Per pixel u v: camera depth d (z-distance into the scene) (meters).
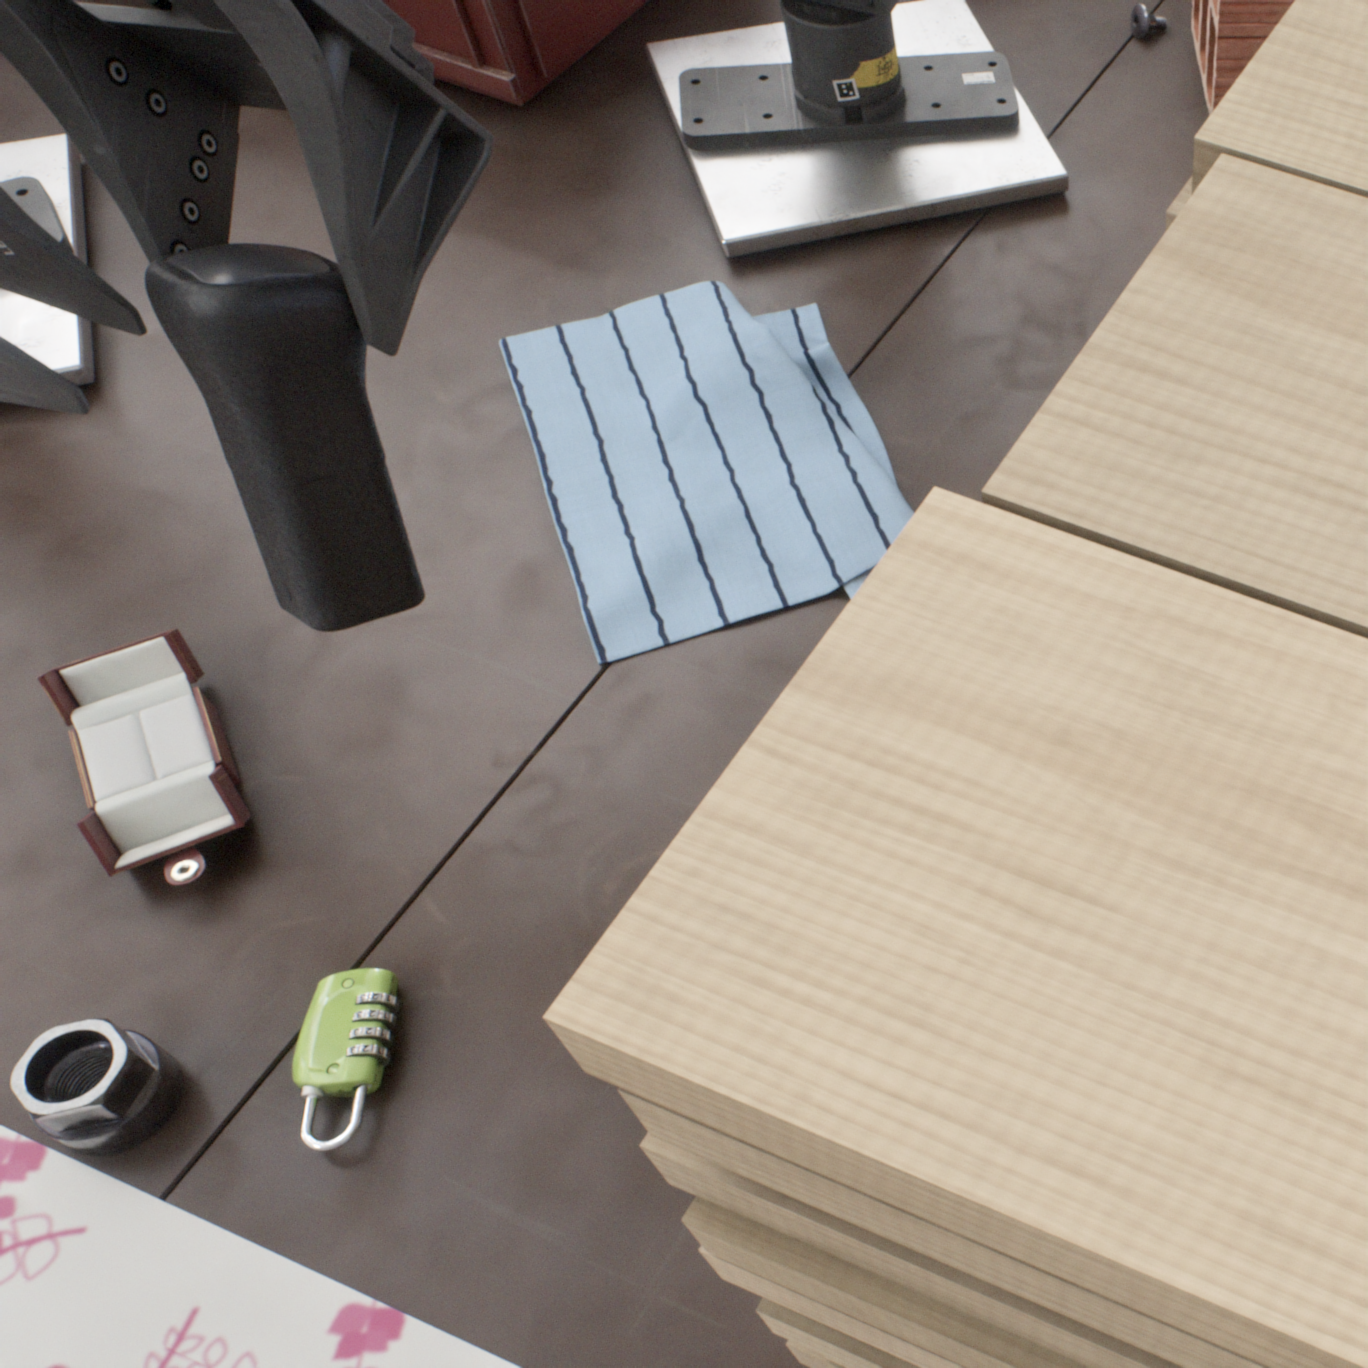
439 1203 0.559
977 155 0.901
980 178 0.889
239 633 0.692
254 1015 0.593
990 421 0.803
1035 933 0.239
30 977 0.595
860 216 0.864
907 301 0.850
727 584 0.725
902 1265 0.267
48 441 0.746
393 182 0.471
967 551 0.281
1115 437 0.301
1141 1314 0.230
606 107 0.926
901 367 0.820
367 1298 0.538
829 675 0.263
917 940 0.237
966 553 0.281
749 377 0.776
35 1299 0.530
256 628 0.694
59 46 0.437
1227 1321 0.215
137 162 0.466
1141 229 0.900
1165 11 1.030
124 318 0.499
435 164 0.493
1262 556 0.286
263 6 0.404
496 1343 0.534
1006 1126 0.221
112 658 0.652
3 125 0.874
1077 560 0.282
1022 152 0.906
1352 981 0.239
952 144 0.905
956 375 0.820
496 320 0.816
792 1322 0.342
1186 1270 0.212
